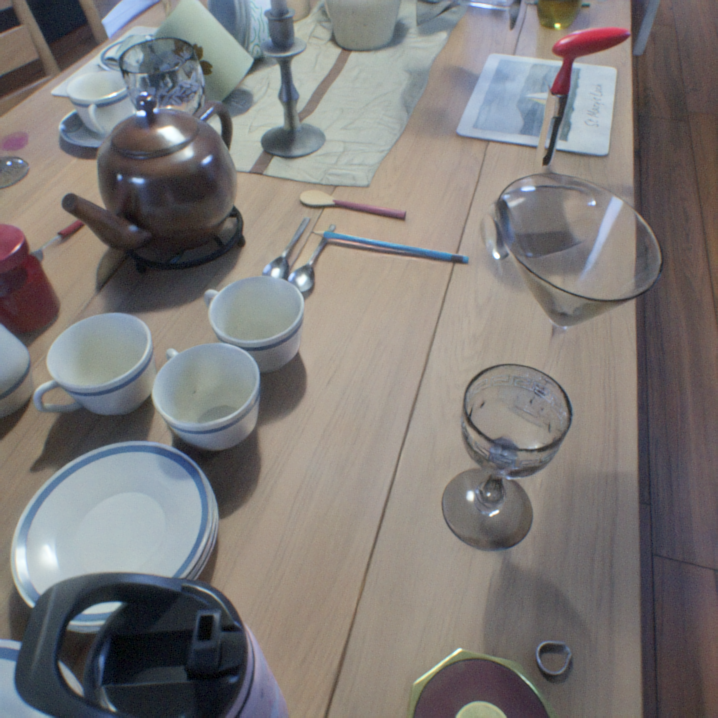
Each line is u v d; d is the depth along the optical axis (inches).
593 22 45.07
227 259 27.46
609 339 23.88
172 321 24.88
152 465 19.04
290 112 32.53
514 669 15.77
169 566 16.88
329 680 15.96
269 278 22.63
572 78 38.57
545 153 33.04
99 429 21.36
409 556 18.16
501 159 32.70
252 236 28.55
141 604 10.60
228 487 19.77
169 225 24.28
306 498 19.47
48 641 9.12
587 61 40.64
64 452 20.75
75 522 18.10
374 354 23.52
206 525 17.47
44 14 115.25
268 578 17.77
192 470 18.71
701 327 65.51
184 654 10.59
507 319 24.68
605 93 37.15
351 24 40.51
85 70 40.41
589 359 23.20
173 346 23.95
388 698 15.66
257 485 19.81
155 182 23.16
